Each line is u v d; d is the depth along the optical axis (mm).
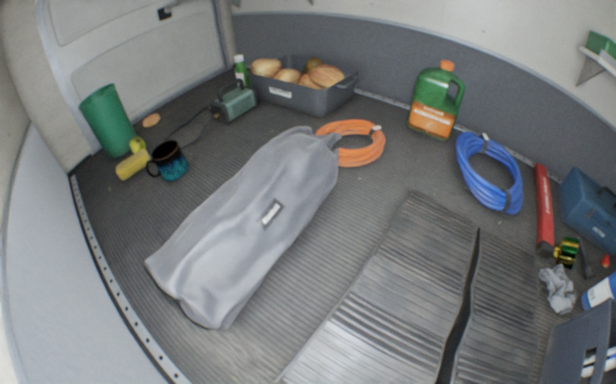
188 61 1048
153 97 978
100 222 548
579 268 375
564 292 333
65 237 367
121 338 295
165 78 987
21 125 341
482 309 326
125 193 627
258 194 387
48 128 547
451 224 498
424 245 455
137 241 512
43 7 271
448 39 633
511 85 584
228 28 1124
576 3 223
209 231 334
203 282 312
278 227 395
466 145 657
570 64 375
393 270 390
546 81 478
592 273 316
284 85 822
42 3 254
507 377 219
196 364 332
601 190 383
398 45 763
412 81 830
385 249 436
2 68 205
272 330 389
